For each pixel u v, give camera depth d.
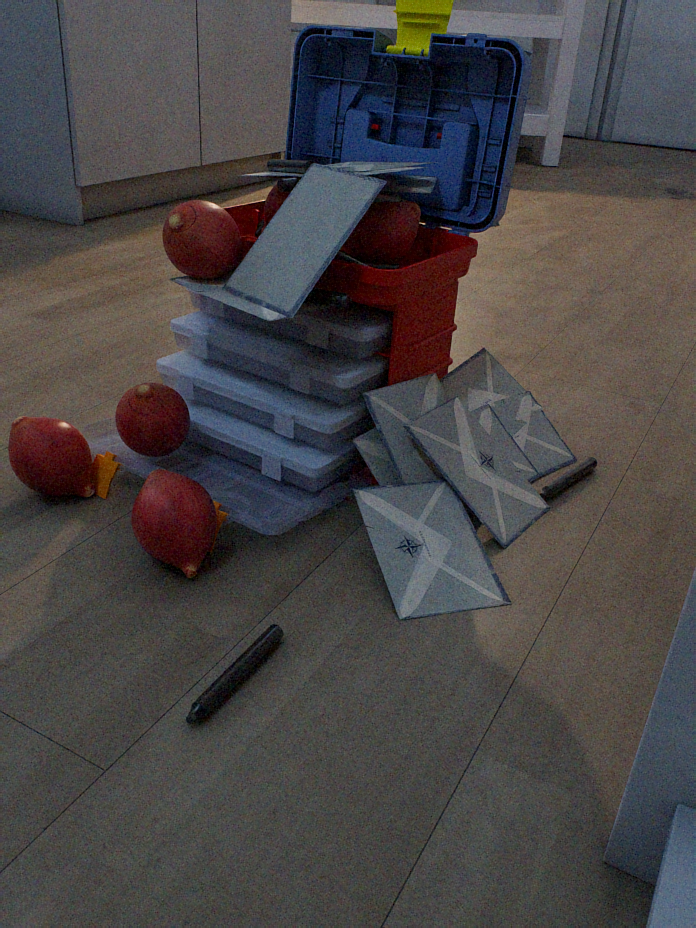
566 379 1.117
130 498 0.786
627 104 3.545
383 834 0.476
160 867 0.450
